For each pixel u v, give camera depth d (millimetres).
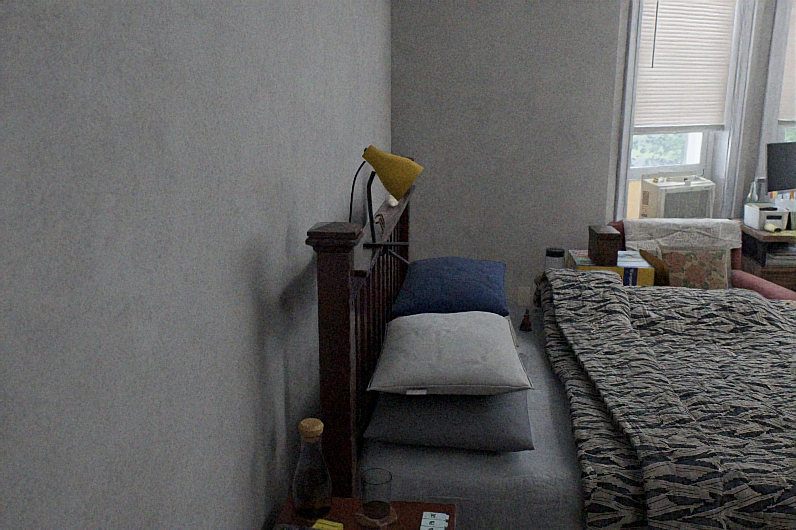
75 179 840
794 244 4371
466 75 4109
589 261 3621
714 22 4361
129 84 967
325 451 1743
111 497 946
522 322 2903
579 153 4145
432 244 4358
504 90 4107
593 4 3953
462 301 2571
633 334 2522
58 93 801
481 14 4025
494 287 2666
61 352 820
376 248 1938
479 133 4177
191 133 1188
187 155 1173
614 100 4061
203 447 1279
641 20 4013
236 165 1422
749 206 4342
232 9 1376
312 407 2203
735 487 1744
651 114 4276
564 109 4097
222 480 1386
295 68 1882
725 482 1755
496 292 2635
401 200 2763
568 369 2374
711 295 2922
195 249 1218
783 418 2031
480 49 4069
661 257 3931
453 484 1835
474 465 1875
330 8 2327
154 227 1056
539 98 4097
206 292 1275
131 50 971
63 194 816
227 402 1404
